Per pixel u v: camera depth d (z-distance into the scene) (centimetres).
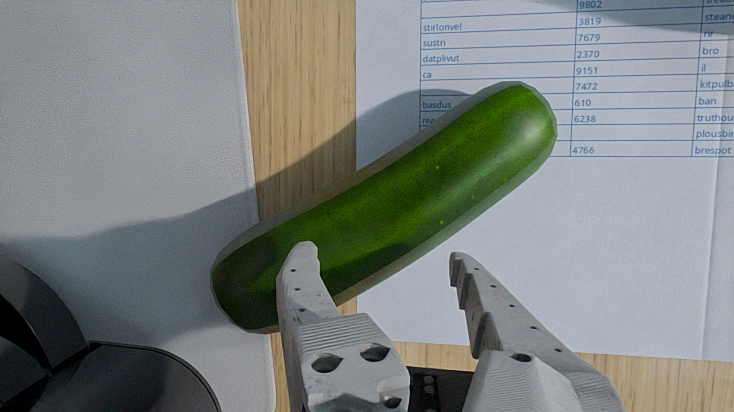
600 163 21.6
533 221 22.3
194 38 23.5
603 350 22.5
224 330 25.0
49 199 25.7
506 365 10.1
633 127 21.2
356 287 19.6
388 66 22.5
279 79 23.4
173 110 24.1
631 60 20.9
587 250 22.1
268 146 23.9
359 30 22.5
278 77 23.4
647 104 21.0
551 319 22.7
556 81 21.4
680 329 21.8
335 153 23.4
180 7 23.4
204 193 24.3
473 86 22.0
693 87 20.6
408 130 22.7
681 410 22.3
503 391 9.4
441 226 19.1
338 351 10.0
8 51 25.1
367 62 22.6
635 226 21.6
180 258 25.0
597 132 21.4
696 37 20.4
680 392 22.2
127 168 24.8
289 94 23.4
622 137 21.3
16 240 26.3
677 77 20.7
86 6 24.1
